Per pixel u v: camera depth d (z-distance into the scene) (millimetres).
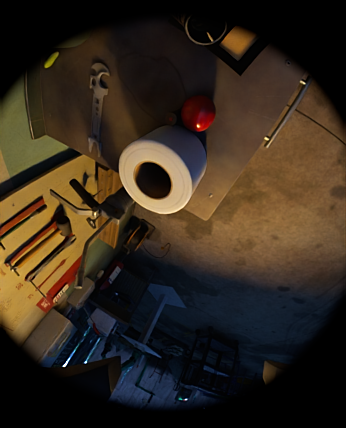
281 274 1657
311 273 1489
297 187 1127
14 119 419
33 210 614
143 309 4193
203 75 277
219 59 252
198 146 332
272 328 2355
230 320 2699
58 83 395
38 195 605
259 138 301
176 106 328
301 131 927
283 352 2756
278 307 1995
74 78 371
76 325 2206
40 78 403
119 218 442
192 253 2040
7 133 422
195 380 2482
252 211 1390
